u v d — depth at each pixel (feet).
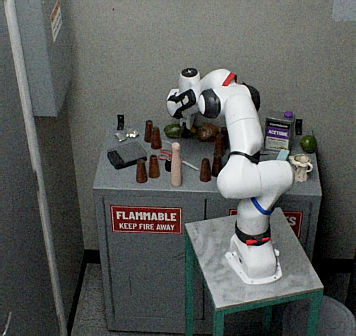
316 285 7.903
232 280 7.969
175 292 10.624
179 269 10.322
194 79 9.334
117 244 10.089
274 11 9.412
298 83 10.052
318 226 11.667
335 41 9.625
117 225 9.864
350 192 11.193
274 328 10.980
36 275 9.037
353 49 9.683
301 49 9.726
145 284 10.557
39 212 9.084
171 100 9.219
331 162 10.859
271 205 7.679
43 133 9.144
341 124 10.429
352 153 10.734
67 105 10.511
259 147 7.680
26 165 8.396
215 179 9.587
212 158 9.954
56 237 10.078
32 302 8.884
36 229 8.959
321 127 10.481
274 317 10.827
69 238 10.987
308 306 10.165
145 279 10.492
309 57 9.793
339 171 10.955
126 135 10.305
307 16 9.428
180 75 9.407
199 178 9.583
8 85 7.593
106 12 9.563
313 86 10.067
